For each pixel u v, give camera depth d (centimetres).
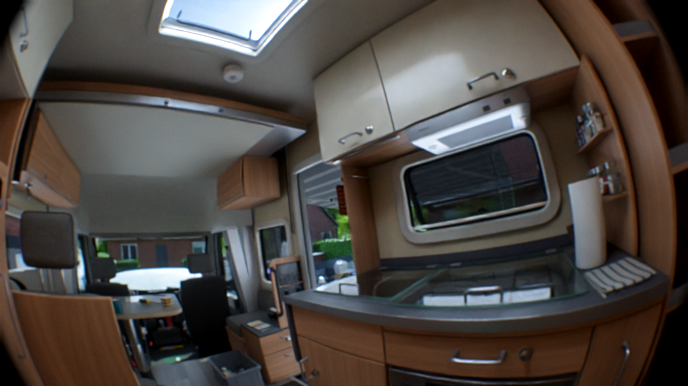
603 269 25.2
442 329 40.6
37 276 51.0
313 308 70.4
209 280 182.9
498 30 51.7
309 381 74.9
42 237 24.6
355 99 97.6
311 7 69.4
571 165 58.7
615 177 27.6
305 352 76.2
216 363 133.8
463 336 38.3
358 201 122.5
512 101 53.4
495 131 74.6
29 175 35.0
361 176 122.5
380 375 52.0
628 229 23.8
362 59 94.8
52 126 51.0
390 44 83.9
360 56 95.6
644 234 17.1
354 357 59.1
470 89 62.2
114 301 78.0
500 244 81.3
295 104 144.6
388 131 85.7
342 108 103.1
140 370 83.8
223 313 189.0
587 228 33.1
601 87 26.4
